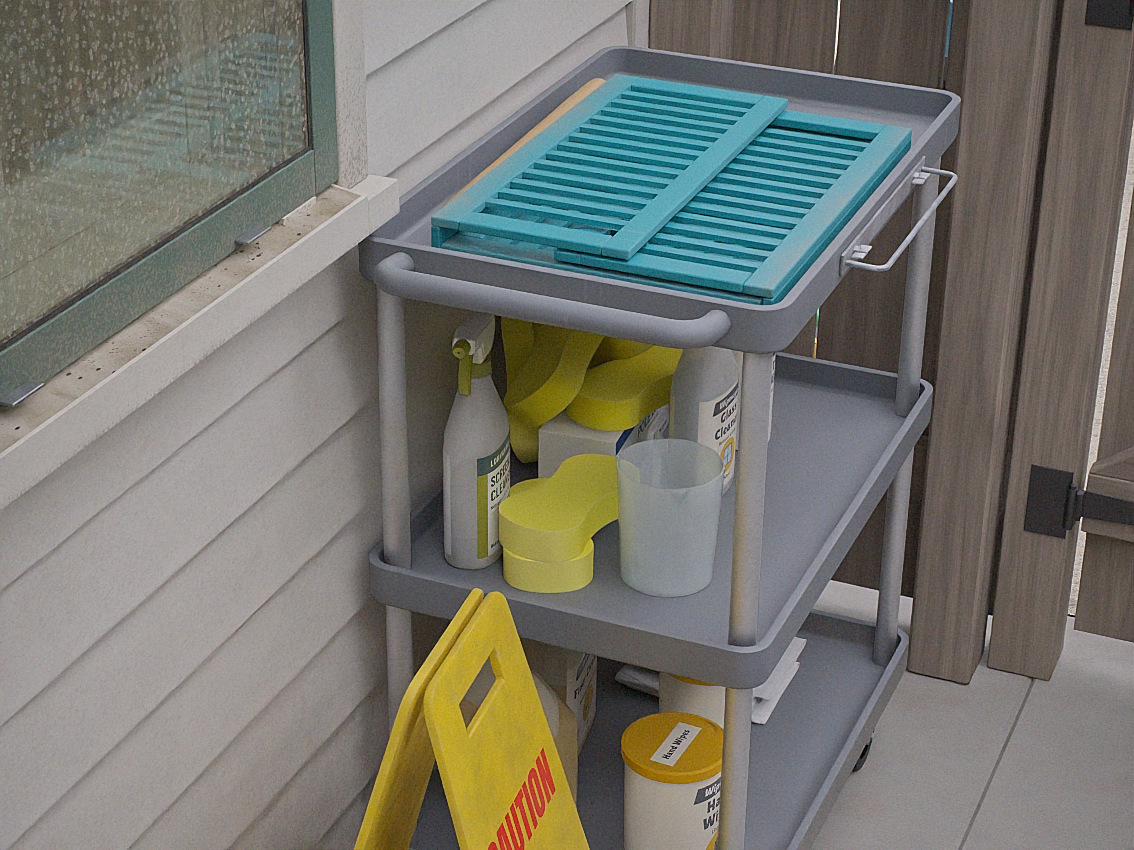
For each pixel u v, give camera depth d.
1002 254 2.817
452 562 2.395
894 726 3.020
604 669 2.877
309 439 2.217
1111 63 2.718
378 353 2.242
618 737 2.744
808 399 2.767
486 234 2.167
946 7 2.846
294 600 2.268
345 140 2.115
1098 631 3.112
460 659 2.053
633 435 2.546
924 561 3.049
